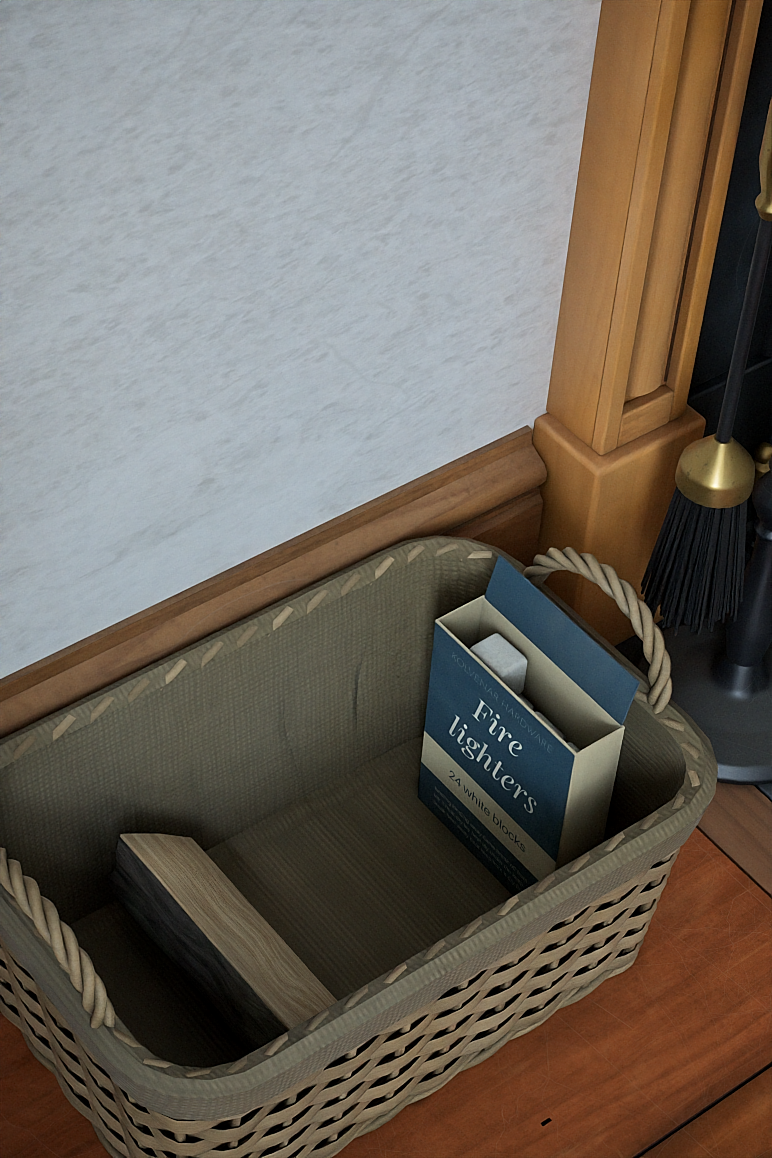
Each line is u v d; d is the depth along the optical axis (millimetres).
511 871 1338
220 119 1089
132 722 1255
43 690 1246
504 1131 1250
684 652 1480
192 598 1287
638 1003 1313
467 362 1323
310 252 1184
